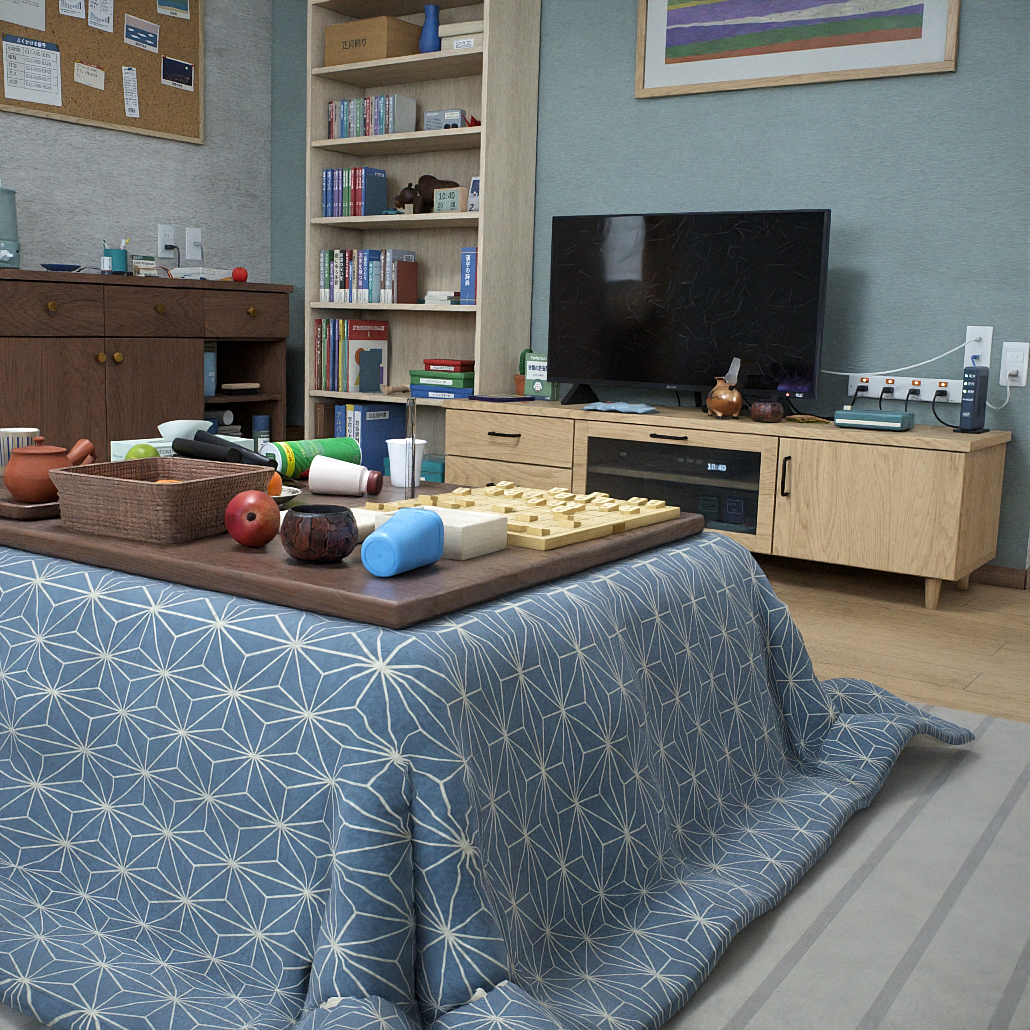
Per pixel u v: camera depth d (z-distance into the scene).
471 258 3.915
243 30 4.544
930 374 3.344
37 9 3.818
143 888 1.208
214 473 1.642
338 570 1.318
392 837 1.054
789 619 1.777
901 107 3.306
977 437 2.949
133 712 1.264
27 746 1.324
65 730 1.309
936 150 3.265
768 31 3.490
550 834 1.243
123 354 3.744
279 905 1.103
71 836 1.289
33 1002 1.114
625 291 3.577
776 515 3.139
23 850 1.304
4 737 1.357
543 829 1.235
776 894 1.398
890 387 3.358
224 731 1.183
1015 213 3.165
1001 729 2.074
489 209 3.826
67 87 3.944
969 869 1.521
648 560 1.577
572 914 1.243
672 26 3.665
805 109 3.465
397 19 4.021
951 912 1.405
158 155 4.293
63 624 1.348
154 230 4.319
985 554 3.135
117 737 1.273
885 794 1.766
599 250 3.613
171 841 1.203
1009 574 3.273
